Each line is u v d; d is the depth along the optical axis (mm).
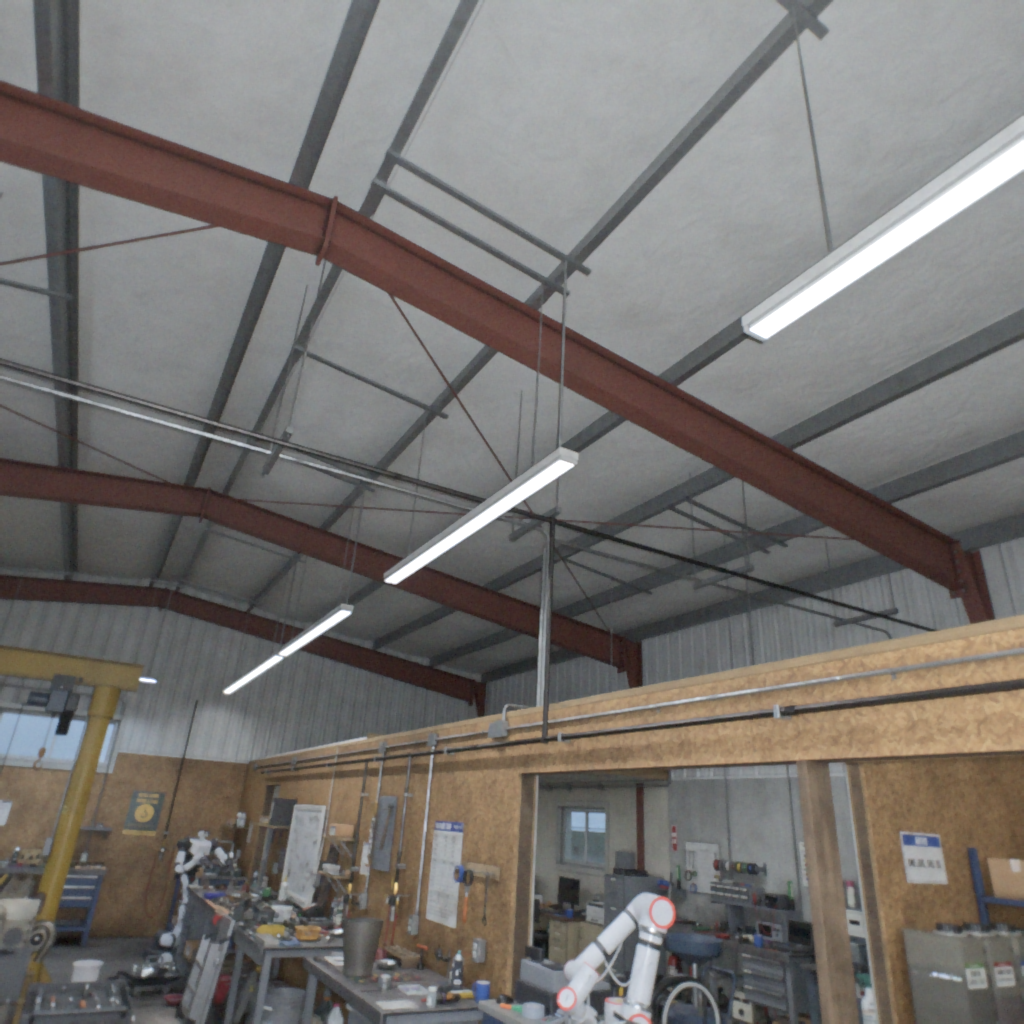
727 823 7995
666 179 3768
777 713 2690
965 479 5682
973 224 3686
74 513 8861
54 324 4984
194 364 5803
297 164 3781
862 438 5402
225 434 7002
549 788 11141
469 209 4107
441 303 4171
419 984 4223
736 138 3489
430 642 12482
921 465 5670
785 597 8023
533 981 3691
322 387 6004
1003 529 6153
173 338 5470
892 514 5971
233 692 11716
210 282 4869
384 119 3719
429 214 3970
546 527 7655
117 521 9059
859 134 3362
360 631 12598
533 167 3797
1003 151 1795
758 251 4055
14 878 5671
